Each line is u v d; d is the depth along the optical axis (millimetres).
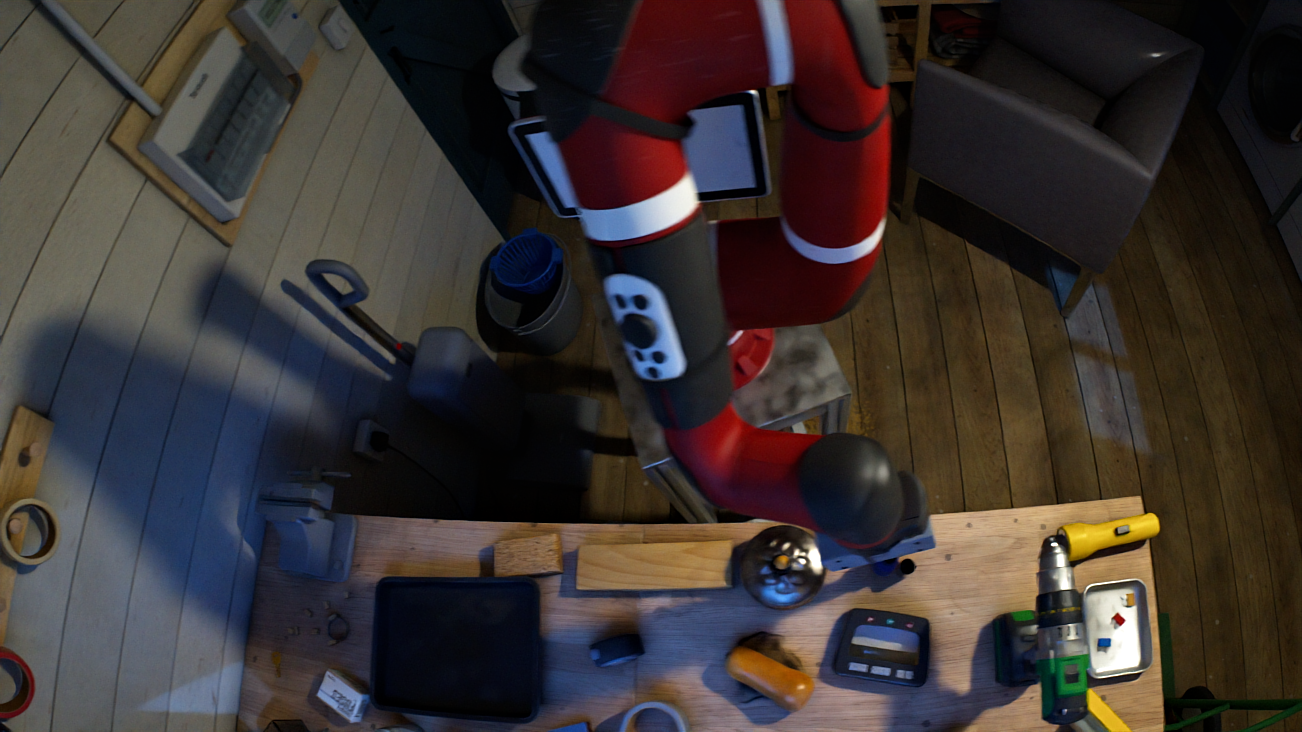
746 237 721
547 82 392
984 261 2034
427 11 1957
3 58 616
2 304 660
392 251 1709
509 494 2077
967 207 2137
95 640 757
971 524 892
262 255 1226
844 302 713
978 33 2068
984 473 1750
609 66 376
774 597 863
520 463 2021
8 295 670
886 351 1986
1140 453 1639
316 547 1068
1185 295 1792
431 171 1917
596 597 980
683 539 990
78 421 788
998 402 1827
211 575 1027
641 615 952
